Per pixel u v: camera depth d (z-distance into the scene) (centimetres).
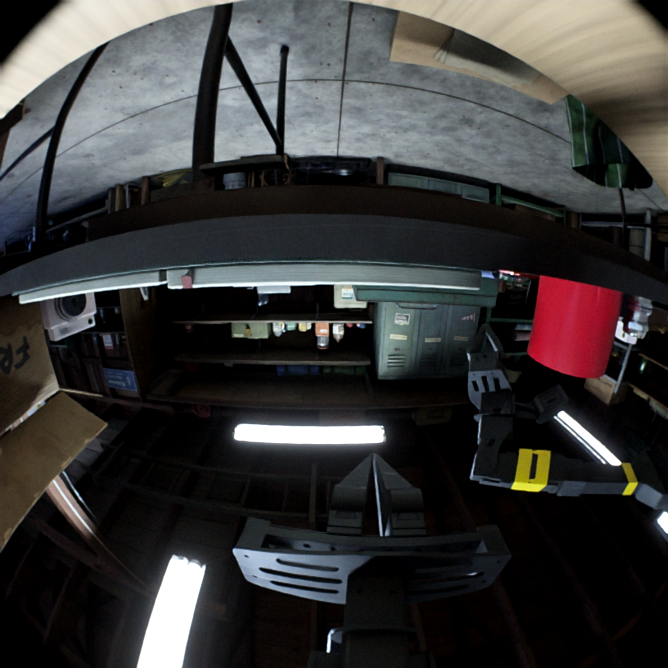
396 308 219.0
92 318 40.8
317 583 10.5
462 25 7.0
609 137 40.3
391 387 271.7
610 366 201.8
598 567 129.6
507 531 204.7
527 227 18.8
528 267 11.9
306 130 125.3
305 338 278.8
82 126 54.1
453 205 18.1
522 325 237.9
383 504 17.2
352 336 282.3
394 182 186.9
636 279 12.5
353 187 17.4
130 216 16.3
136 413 269.8
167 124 88.2
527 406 29.5
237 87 72.9
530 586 148.3
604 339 20.3
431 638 125.1
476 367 31.0
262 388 259.6
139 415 272.0
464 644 109.0
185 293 254.6
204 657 56.1
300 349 270.3
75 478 156.2
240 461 243.9
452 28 34.3
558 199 185.1
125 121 69.6
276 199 17.3
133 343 202.7
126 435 239.5
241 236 10.7
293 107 97.2
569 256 11.8
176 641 43.2
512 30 5.9
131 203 175.6
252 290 259.9
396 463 279.2
